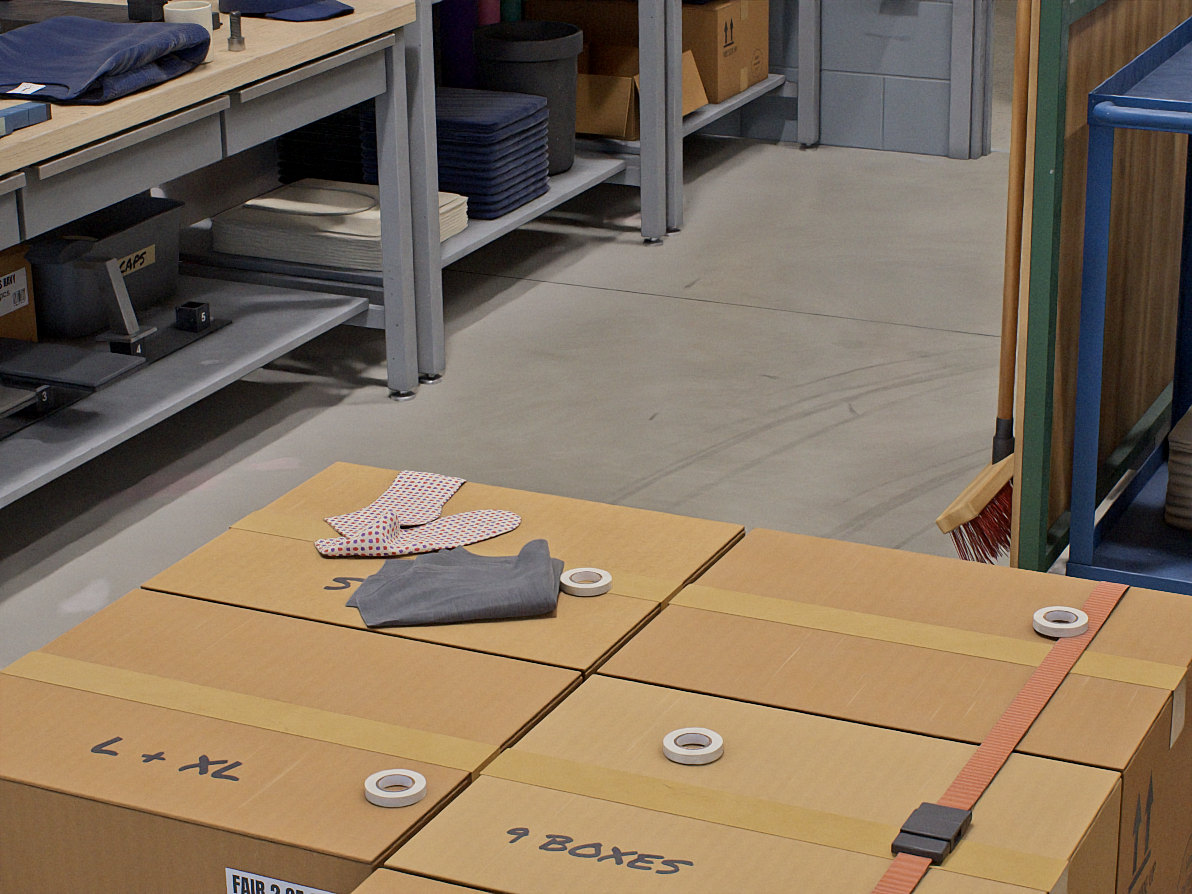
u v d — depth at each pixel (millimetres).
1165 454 4321
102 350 4830
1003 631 2296
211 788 2043
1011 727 2111
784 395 5141
